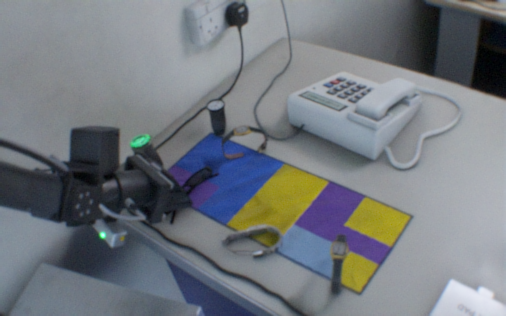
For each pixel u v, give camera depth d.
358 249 0.690
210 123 0.974
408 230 0.702
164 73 0.933
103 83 0.818
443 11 1.844
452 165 0.789
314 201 0.774
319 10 1.331
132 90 0.881
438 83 0.975
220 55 1.052
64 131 0.784
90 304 0.700
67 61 0.738
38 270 0.764
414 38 2.137
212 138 0.934
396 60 2.021
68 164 0.616
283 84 1.044
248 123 0.956
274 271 0.685
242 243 0.732
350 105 0.856
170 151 0.925
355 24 1.556
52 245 0.845
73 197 0.557
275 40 1.206
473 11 1.712
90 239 0.924
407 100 0.862
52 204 0.528
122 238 0.680
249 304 0.664
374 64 1.060
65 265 0.889
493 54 2.716
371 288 0.638
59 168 0.514
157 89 0.934
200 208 0.799
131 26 0.820
